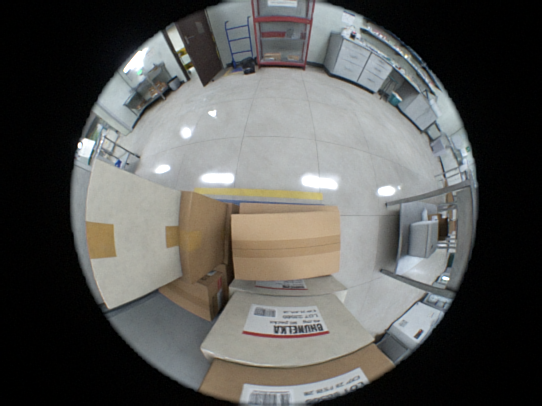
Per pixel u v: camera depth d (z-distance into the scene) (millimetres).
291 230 299
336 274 677
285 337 116
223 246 408
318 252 288
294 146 830
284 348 88
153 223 138
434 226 275
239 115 898
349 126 876
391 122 943
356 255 694
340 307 188
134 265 74
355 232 723
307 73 1082
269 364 52
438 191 196
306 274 279
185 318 234
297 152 821
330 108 916
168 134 915
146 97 940
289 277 279
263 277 280
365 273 663
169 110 1028
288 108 905
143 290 70
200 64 675
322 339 99
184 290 264
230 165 812
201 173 808
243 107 918
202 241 270
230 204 446
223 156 826
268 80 1021
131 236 83
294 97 940
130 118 847
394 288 592
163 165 841
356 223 733
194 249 231
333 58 714
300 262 285
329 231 297
